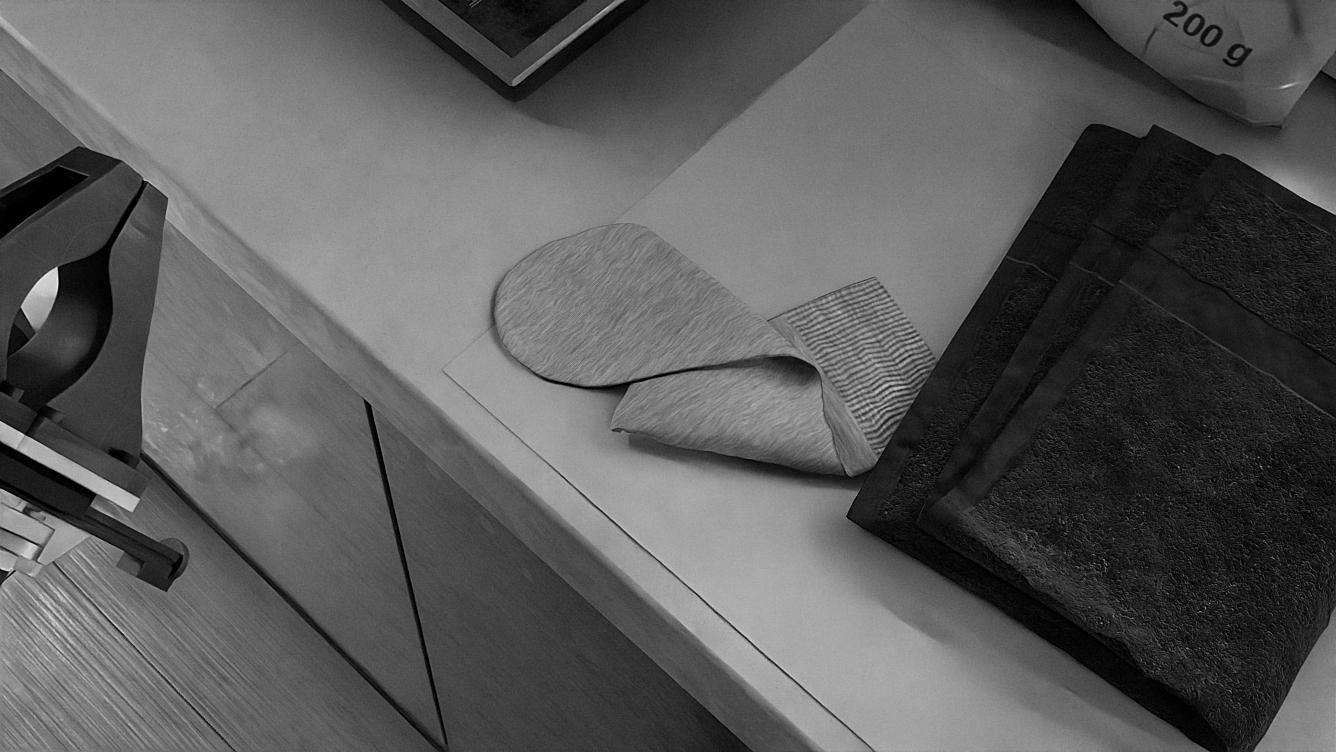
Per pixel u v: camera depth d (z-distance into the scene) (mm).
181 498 1502
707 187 642
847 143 656
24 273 380
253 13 674
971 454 576
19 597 1448
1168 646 536
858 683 543
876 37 685
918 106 667
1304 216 632
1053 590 539
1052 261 623
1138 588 549
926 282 625
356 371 625
